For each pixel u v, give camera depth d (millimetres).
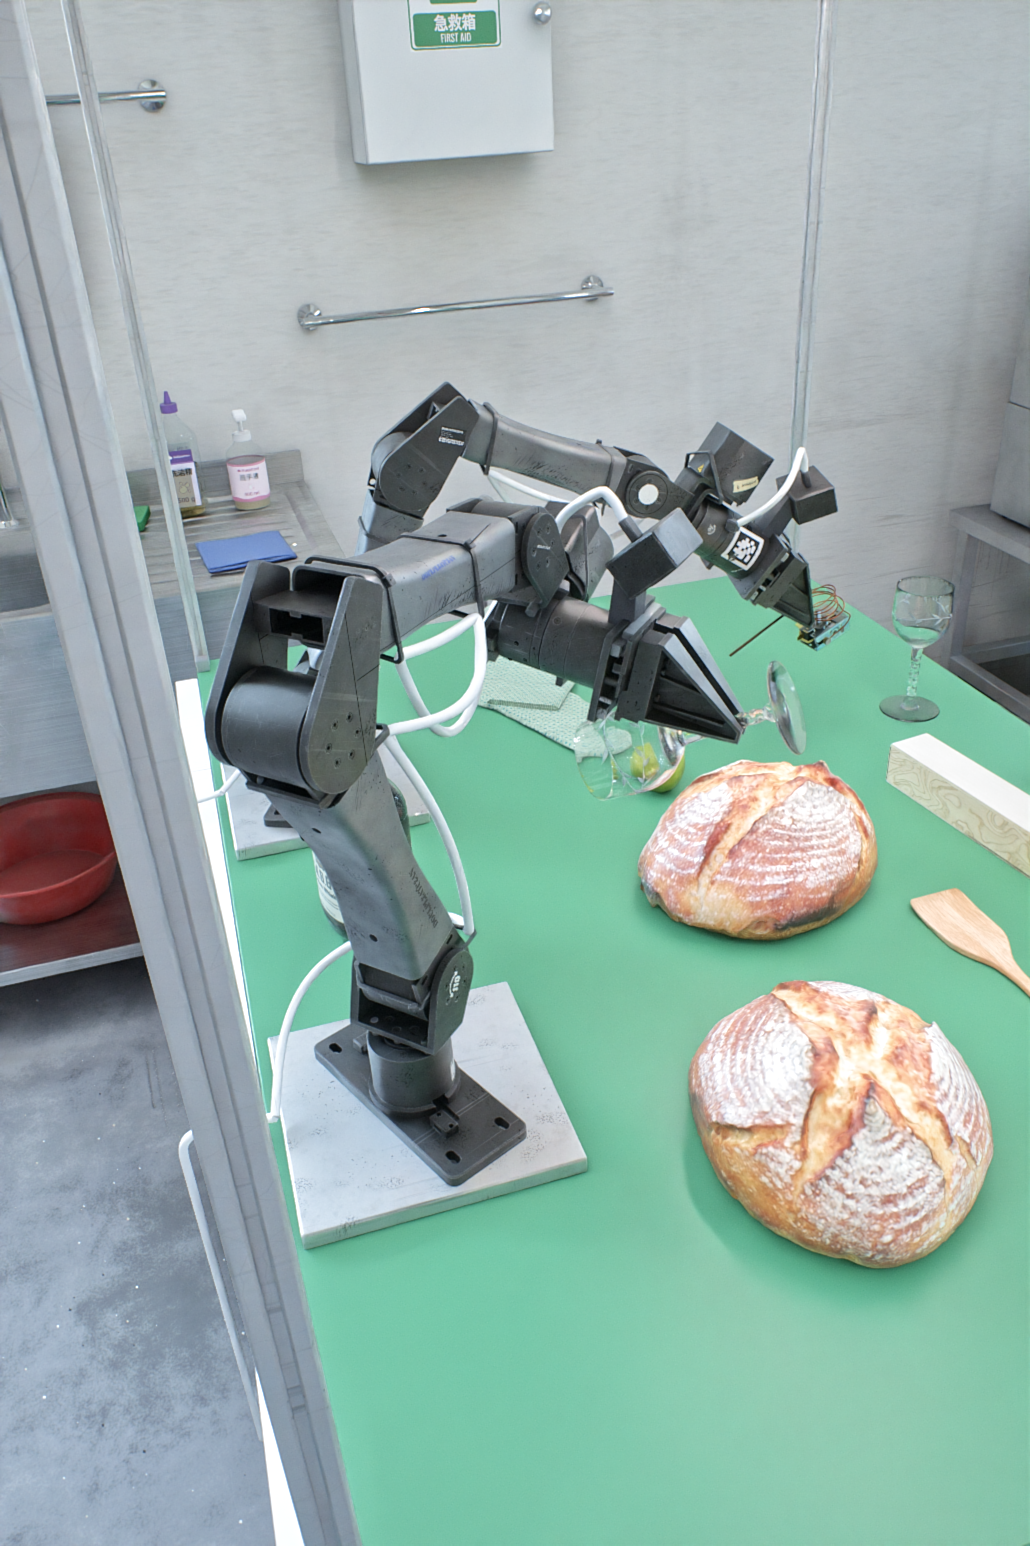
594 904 1157
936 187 2475
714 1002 1026
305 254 2177
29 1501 1488
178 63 1978
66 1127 2037
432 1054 862
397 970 831
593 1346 752
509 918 1144
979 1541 640
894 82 2346
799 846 1074
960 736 1407
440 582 745
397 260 2229
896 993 1024
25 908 2169
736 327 2491
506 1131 878
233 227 2120
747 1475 678
